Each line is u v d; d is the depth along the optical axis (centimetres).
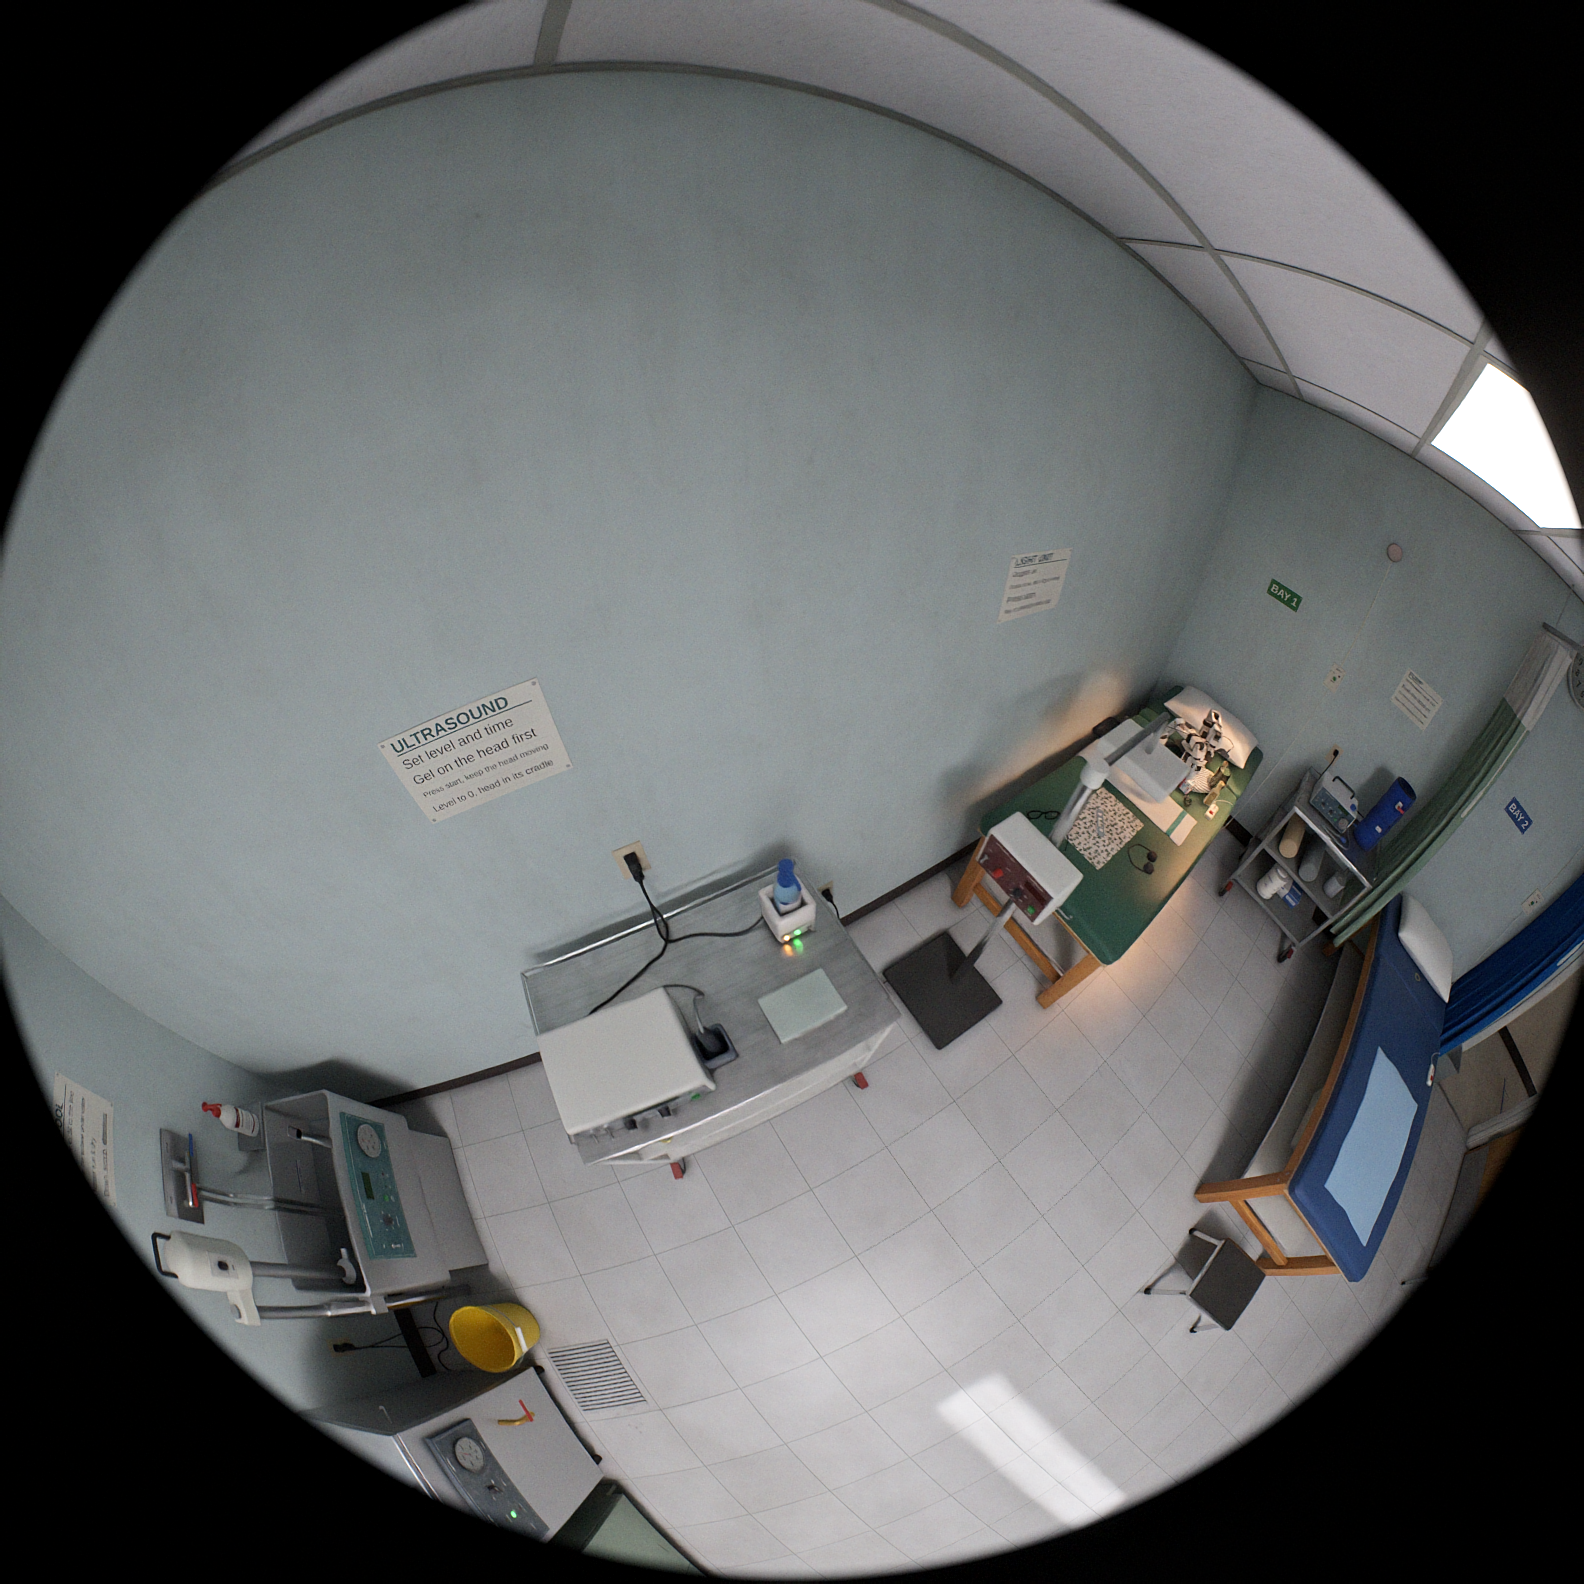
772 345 52.2
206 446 19.0
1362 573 104.8
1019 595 116.0
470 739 67.3
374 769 59.8
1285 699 167.3
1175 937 178.0
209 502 23.3
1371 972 89.6
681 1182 121.7
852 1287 93.0
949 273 51.6
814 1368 68.9
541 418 45.4
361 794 60.4
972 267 51.6
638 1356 68.4
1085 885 138.3
